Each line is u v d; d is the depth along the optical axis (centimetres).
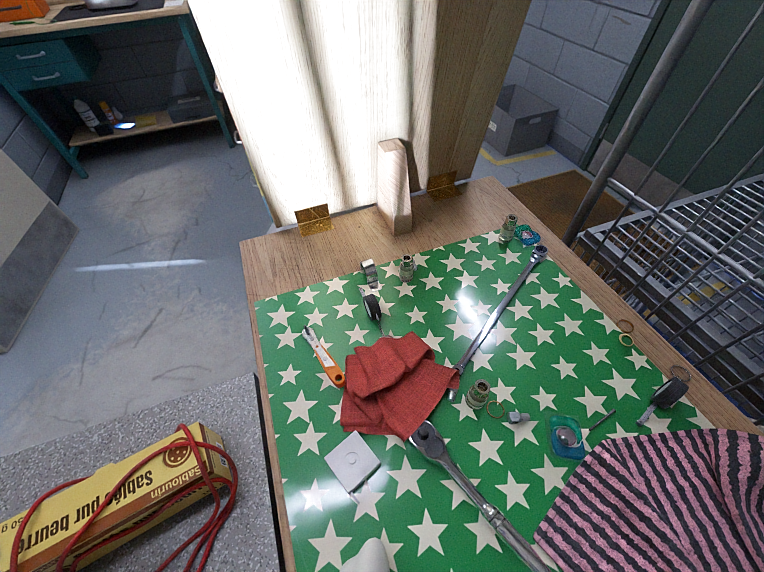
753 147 146.9
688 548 34.5
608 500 36.9
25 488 40.9
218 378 145.0
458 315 54.0
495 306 54.9
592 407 44.1
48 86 207.8
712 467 38.7
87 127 262.6
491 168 237.6
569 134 234.0
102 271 188.6
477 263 61.0
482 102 60.0
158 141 282.6
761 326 45.1
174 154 267.8
